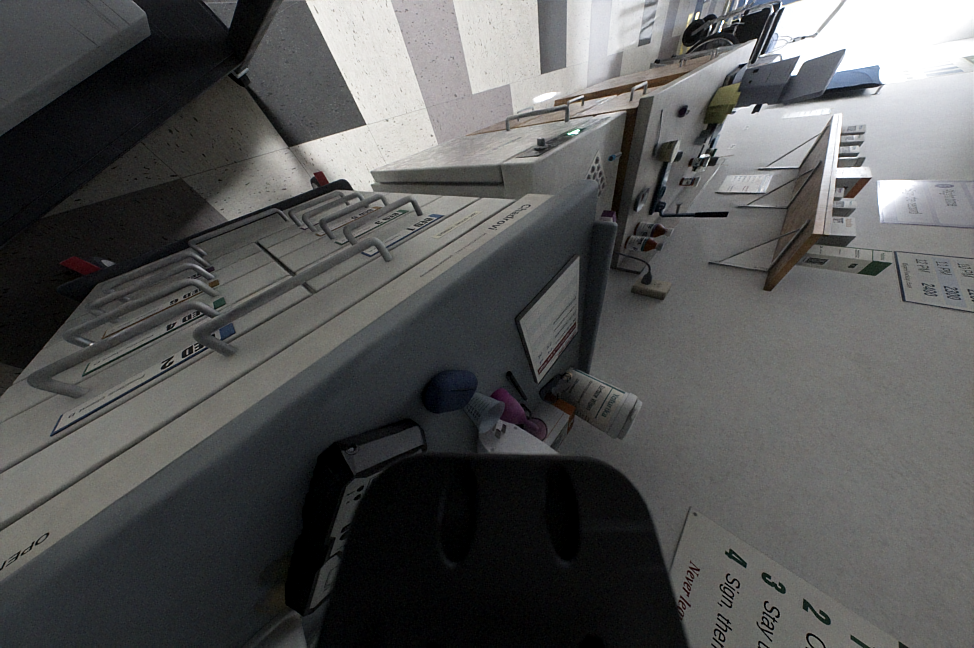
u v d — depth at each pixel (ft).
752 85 4.150
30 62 1.144
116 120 1.505
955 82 6.022
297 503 0.541
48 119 1.365
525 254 0.811
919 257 2.625
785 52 11.214
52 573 0.335
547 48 4.496
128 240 2.094
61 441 0.594
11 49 1.107
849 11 9.774
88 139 1.467
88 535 0.363
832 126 3.839
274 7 1.258
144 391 0.687
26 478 0.531
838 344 2.162
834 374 1.999
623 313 2.942
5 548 0.423
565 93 5.331
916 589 1.232
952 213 2.975
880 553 1.332
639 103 2.181
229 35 1.594
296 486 0.521
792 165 4.722
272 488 0.482
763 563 1.377
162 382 0.684
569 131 2.022
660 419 2.032
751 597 1.305
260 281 1.088
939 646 1.118
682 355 2.397
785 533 1.452
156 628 0.427
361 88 2.810
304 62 2.416
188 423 0.547
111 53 1.362
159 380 0.702
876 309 2.317
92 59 1.295
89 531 0.367
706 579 1.379
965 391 1.747
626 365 2.446
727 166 5.313
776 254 2.977
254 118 2.328
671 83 2.391
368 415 0.589
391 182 2.869
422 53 3.106
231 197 2.422
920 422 1.679
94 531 0.365
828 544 1.390
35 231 1.795
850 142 3.788
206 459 0.416
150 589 0.396
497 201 1.188
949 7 8.708
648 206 3.437
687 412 2.027
